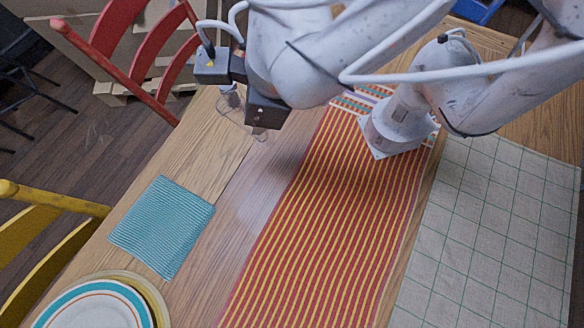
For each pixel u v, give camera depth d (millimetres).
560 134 609
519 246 512
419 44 716
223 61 274
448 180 565
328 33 172
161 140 1429
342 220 531
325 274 493
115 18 656
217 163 581
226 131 612
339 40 169
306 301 476
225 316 466
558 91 228
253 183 563
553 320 464
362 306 472
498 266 499
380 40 166
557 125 618
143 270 497
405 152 589
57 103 1388
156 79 1413
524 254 506
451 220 532
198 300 478
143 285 482
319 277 491
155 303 471
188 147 596
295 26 190
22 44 1528
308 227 526
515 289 483
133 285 482
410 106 432
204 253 509
